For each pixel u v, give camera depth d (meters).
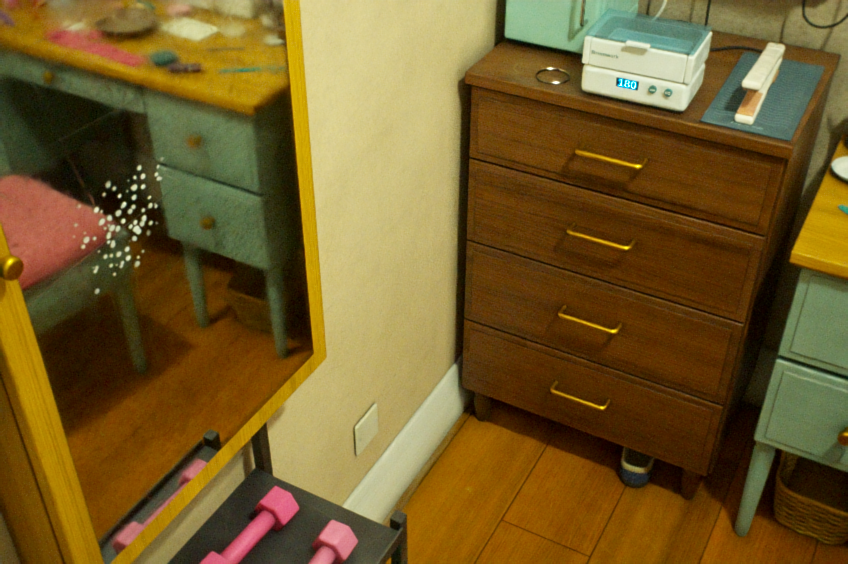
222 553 1.380
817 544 2.105
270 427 1.617
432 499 2.203
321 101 1.466
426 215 1.926
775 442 1.901
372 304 1.826
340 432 1.864
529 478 2.252
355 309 1.769
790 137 1.623
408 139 1.759
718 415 1.986
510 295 2.083
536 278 2.024
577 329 2.043
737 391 2.095
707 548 2.096
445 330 2.200
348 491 1.980
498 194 1.957
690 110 1.709
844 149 1.926
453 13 1.773
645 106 1.721
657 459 2.299
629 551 2.089
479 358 2.229
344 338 1.764
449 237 2.063
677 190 1.758
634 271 1.896
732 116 1.683
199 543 1.438
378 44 1.567
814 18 1.910
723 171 1.696
